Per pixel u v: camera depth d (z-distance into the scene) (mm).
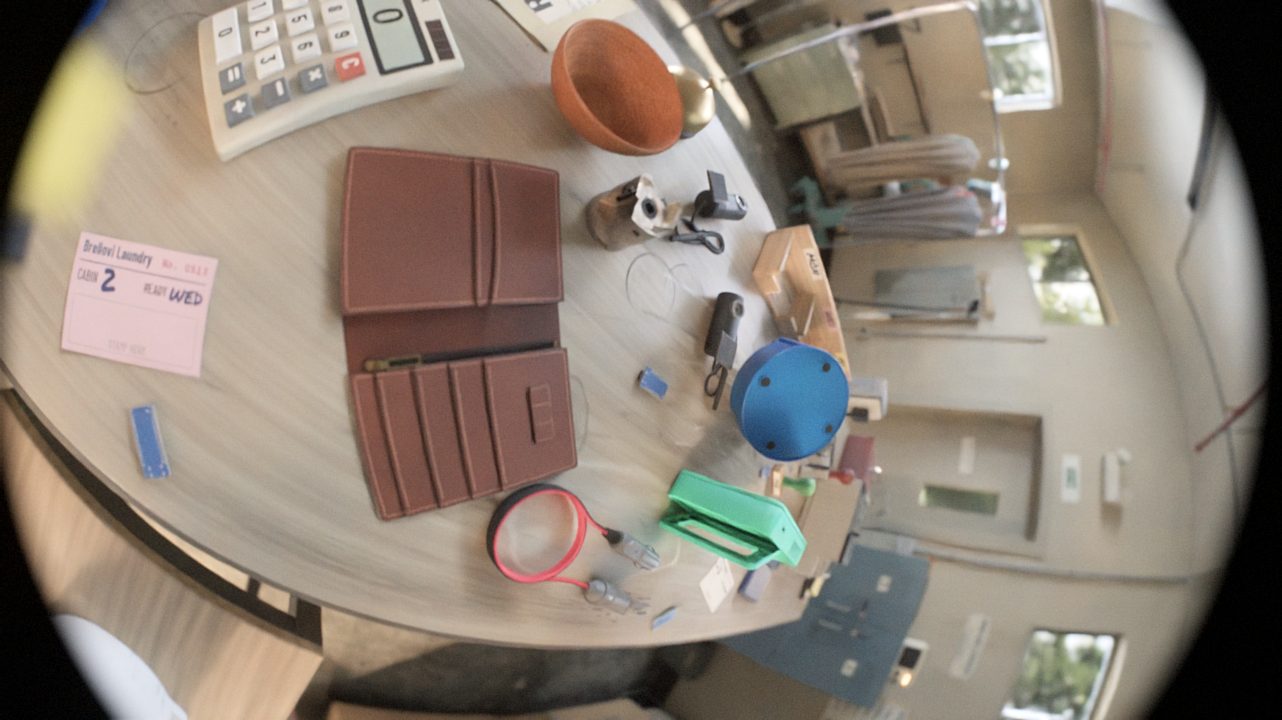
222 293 100
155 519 61
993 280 1924
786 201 2797
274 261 119
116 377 53
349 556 141
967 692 711
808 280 493
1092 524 705
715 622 429
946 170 966
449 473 184
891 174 1168
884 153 1265
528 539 225
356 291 148
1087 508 775
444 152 177
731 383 401
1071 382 1165
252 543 102
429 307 176
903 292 2446
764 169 2500
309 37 90
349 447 149
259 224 110
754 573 476
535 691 1175
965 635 938
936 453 1791
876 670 935
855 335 2614
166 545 99
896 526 1607
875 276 2729
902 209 1444
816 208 2630
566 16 221
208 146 80
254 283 112
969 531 1357
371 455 156
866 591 1226
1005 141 1763
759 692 1415
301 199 125
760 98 2533
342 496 144
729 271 392
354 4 102
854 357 2511
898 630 1002
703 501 294
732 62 2238
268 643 130
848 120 2660
